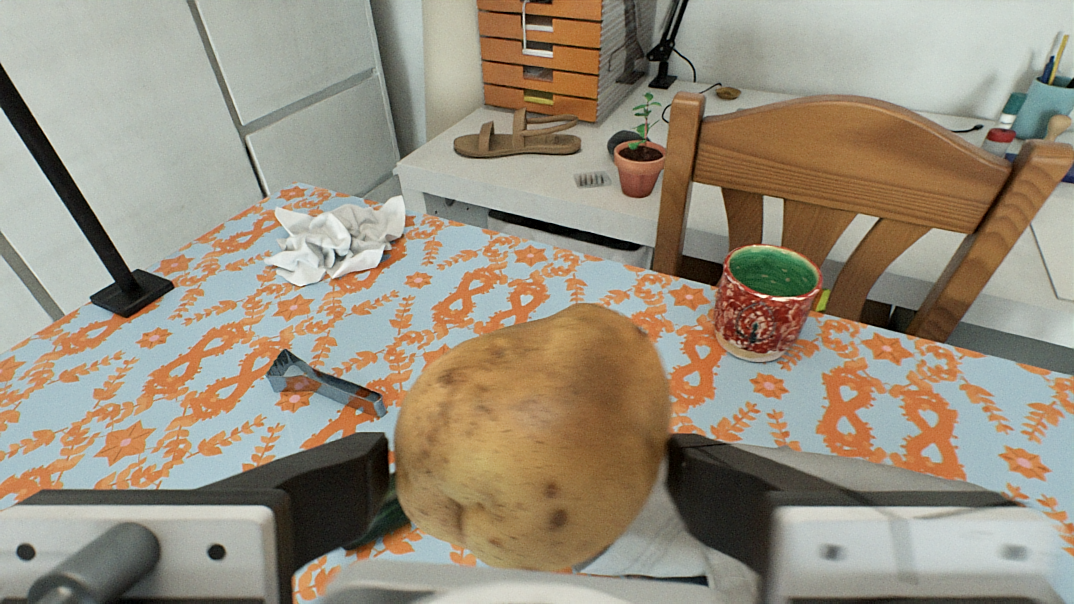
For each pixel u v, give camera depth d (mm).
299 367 531
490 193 956
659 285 622
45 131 885
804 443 456
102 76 935
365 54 1459
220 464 451
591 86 1069
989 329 901
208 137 1132
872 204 603
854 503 91
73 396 511
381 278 642
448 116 1290
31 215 898
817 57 1196
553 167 986
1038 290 695
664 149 871
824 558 86
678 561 264
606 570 268
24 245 900
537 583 61
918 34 1097
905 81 1152
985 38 1056
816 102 561
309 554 129
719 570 256
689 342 551
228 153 1182
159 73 1015
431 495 144
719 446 149
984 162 529
